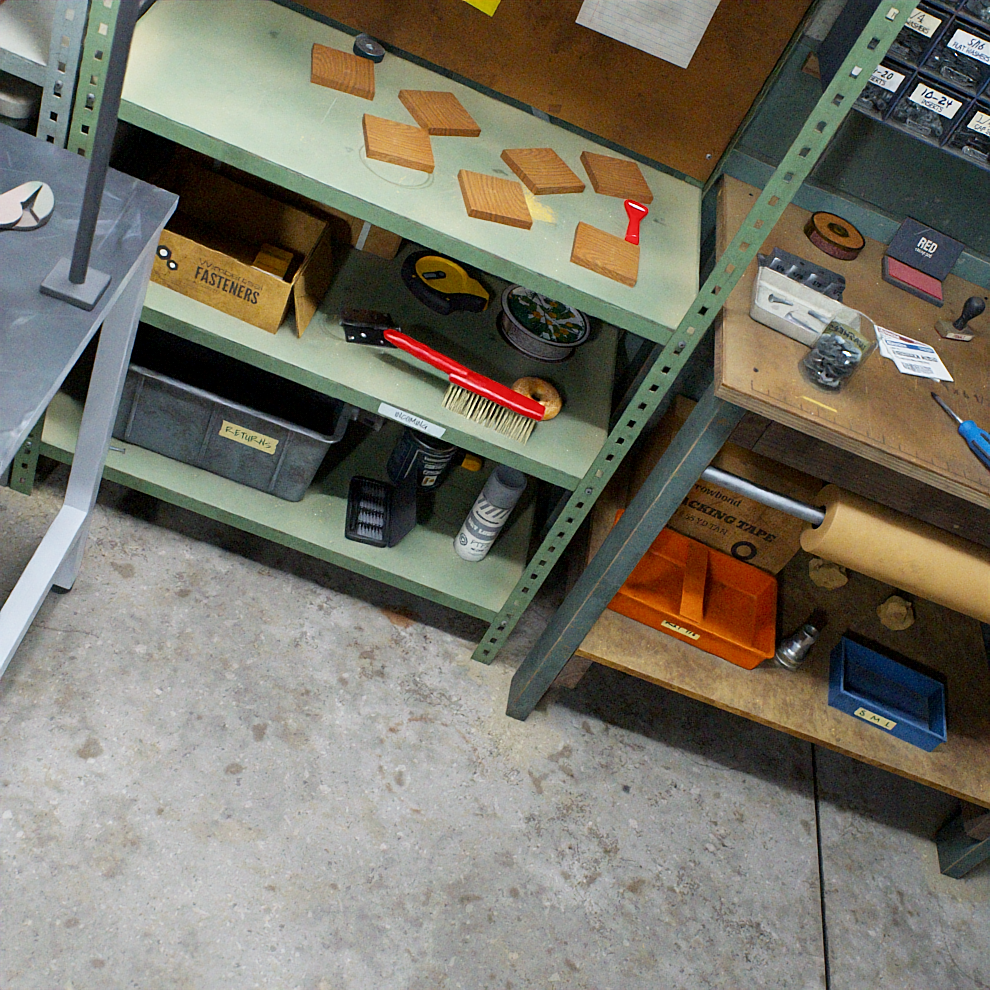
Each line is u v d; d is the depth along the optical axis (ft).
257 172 5.609
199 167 6.601
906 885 7.658
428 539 7.511
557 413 6.758
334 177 5.652
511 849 6.800
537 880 6.728
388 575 7.239
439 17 6.500
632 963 6.597
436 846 6.642
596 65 6.546
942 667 7.970
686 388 7.913
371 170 5.808
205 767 6.460
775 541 7.606
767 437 5.757
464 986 6.167
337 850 6.415
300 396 7.909
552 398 6.762
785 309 6.053
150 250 5.259
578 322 7.257
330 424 7.482
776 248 6.252
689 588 7.272
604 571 6.500
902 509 5.922
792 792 7.833
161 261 6.253
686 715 7.947
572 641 6.885
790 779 7.902
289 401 7.863
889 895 7.555
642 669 6.988
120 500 7.449
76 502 6.340
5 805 5.939
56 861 5.848
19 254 4.632
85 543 7.143
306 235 6.745
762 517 7.509
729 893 7.132
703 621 7.421
